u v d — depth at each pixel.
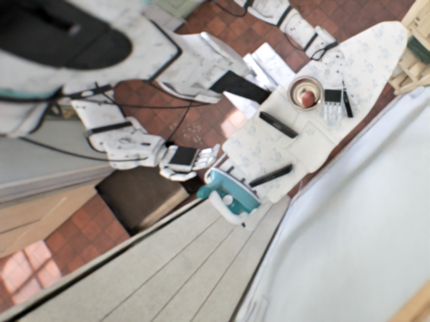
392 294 0.308
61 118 1.555
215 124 1.693
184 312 0.581
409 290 0.292
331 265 0.494
